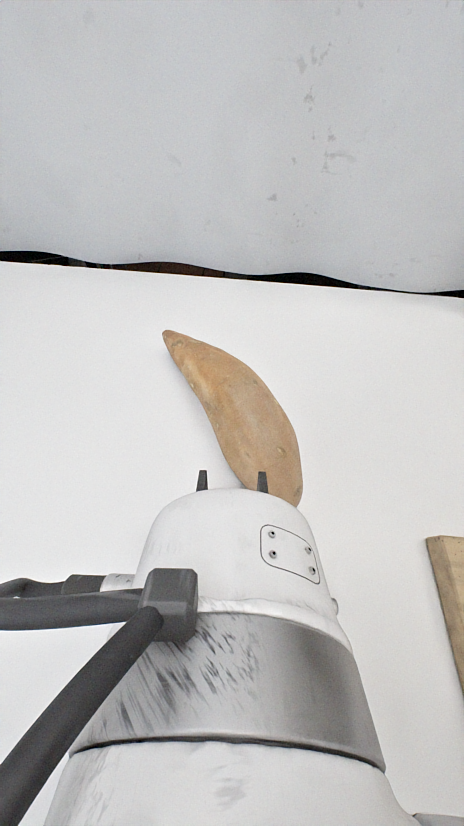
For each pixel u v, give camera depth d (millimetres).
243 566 87
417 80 212
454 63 200
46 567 188
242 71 213
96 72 224
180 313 319
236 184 277
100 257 356
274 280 1148
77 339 294
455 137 230
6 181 303
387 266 330
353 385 274
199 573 86
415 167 251
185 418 249
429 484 225
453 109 218
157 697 54
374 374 281
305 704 54
